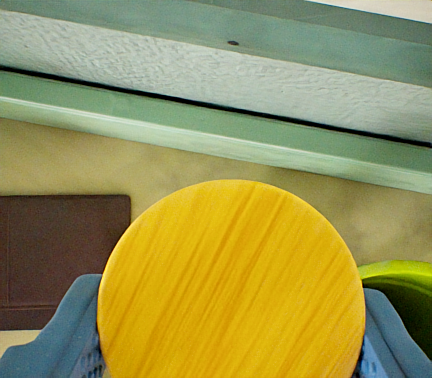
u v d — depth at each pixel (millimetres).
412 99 192
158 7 136
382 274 196
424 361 95
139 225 105
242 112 259
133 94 250
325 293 106
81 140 307
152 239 105
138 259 105
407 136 249
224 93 229
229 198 106
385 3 123
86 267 295
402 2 122
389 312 114
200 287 105
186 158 308
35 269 294
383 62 142
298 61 152
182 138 265
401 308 268
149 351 104
